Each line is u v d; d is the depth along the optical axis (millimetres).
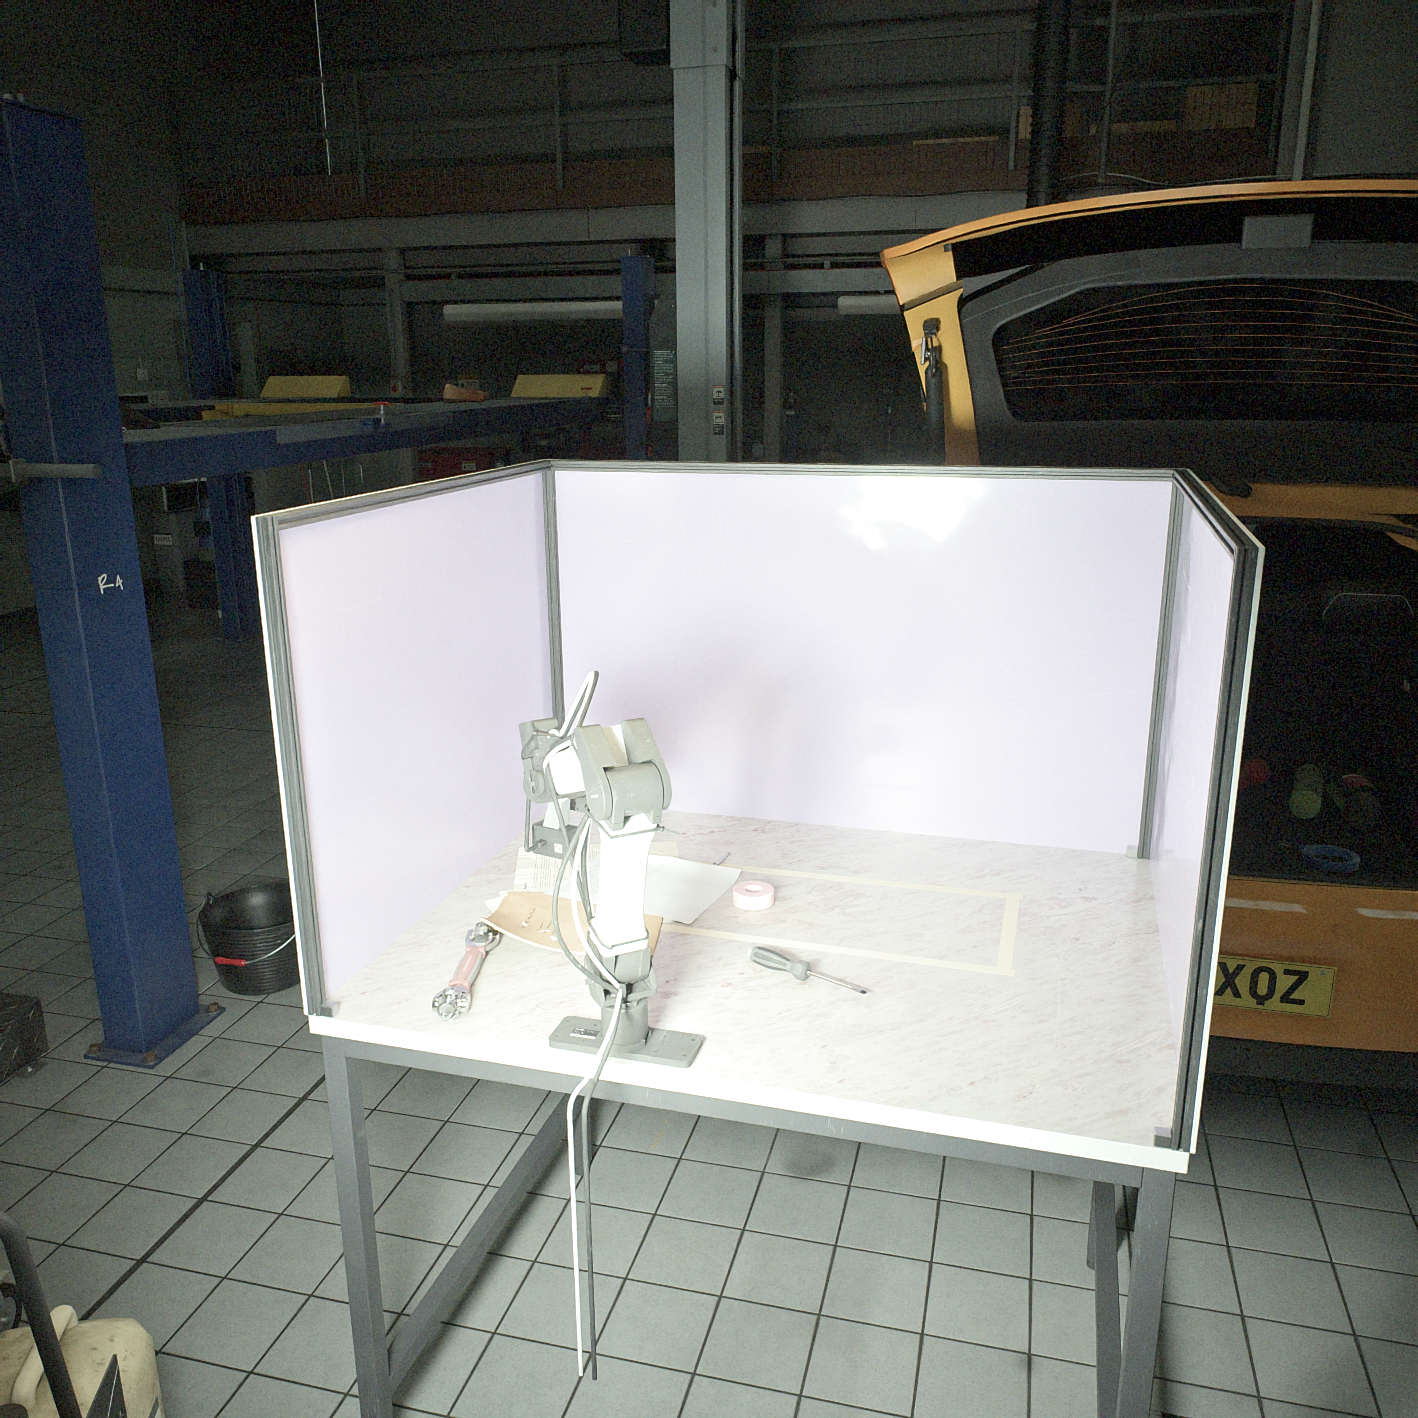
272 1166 2818
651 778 1512
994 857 2268
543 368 12009
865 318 11114
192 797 5215
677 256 4505
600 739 1528
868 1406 2158
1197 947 1358
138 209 9561
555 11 11103
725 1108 1599
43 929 4010
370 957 1896
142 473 3452
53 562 2916
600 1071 1549
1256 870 2468
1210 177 8037
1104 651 2195
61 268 2814
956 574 2233
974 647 2258
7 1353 1729
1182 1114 1419
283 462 4094
